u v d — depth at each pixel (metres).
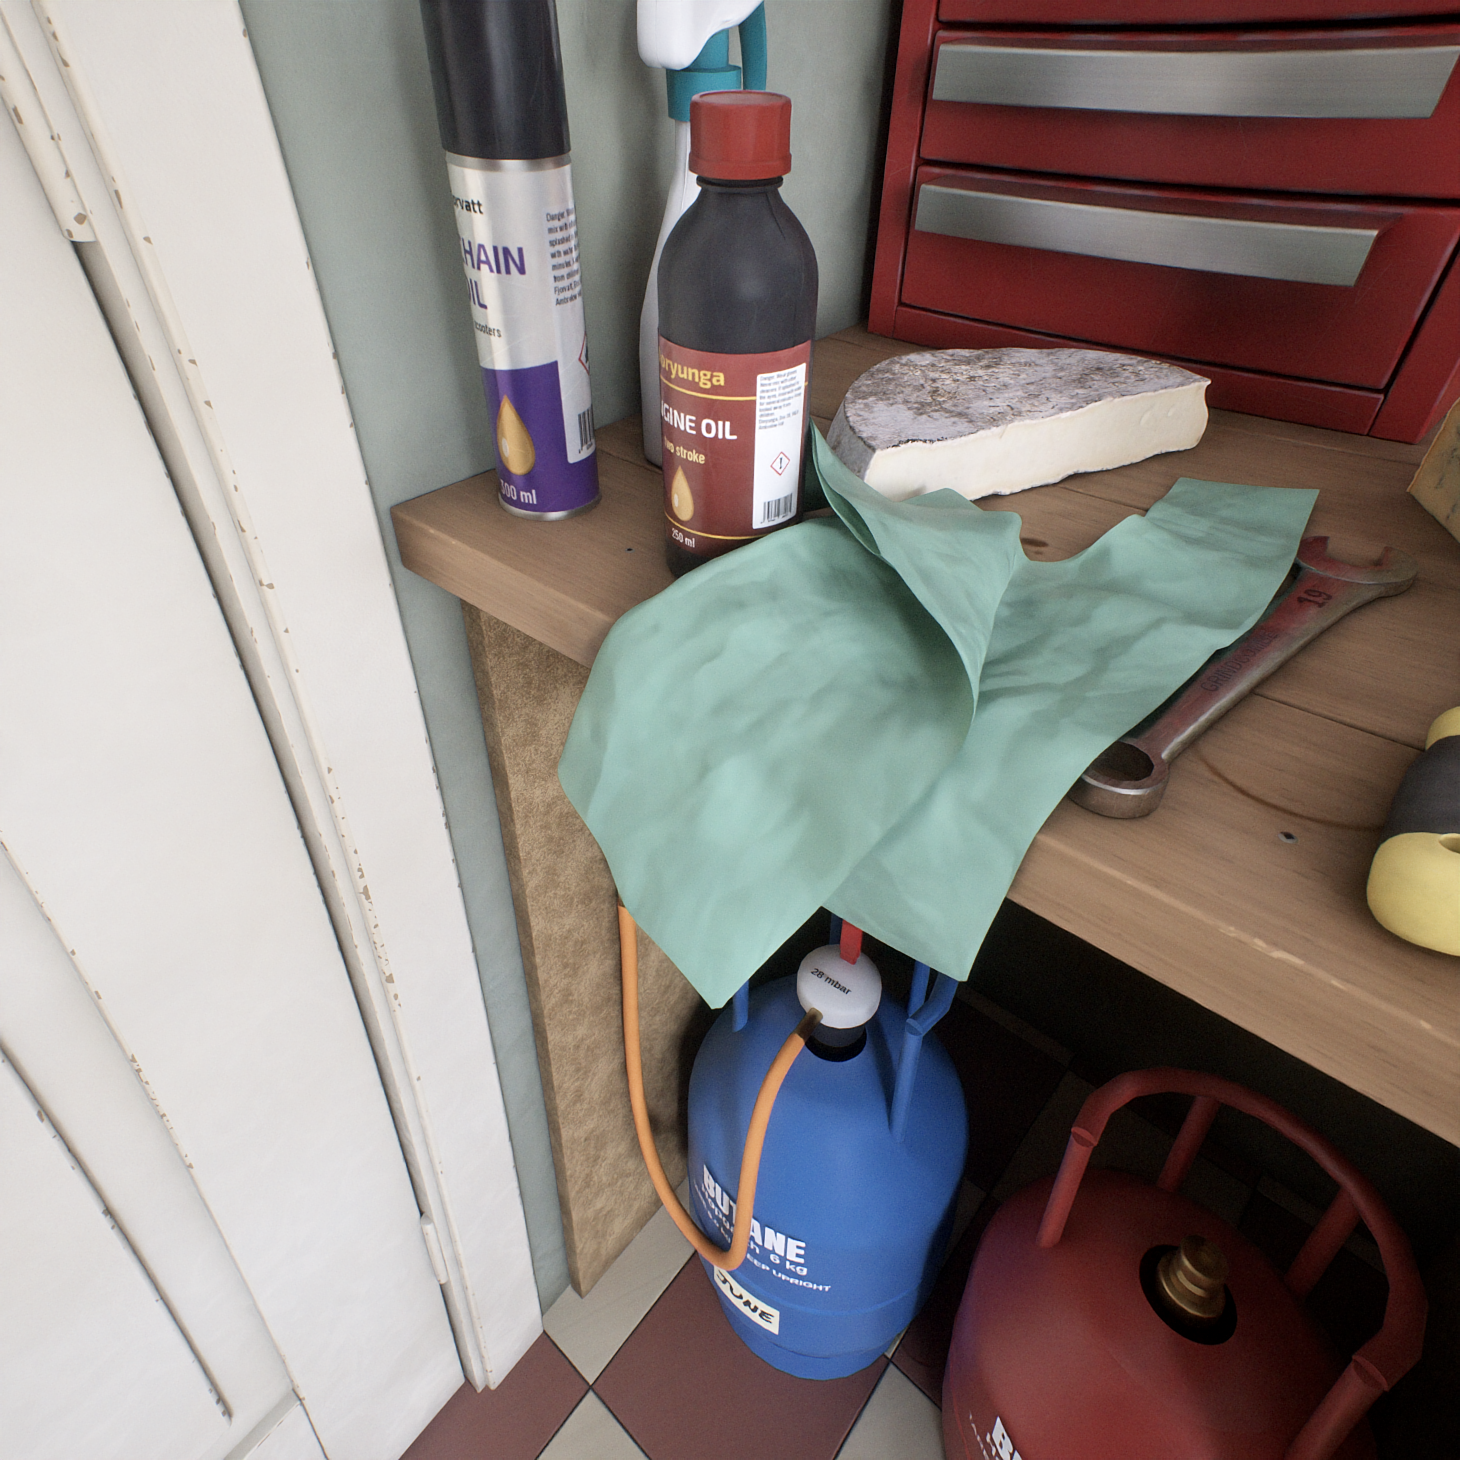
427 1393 0.937
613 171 0.533
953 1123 0.853
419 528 0.492
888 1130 0.804
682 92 0.460
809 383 0.402
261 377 0.424
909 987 1.340
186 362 0.403
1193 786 0.340
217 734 0.500
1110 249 0.572
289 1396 0.793
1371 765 0.350
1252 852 0.316
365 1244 0.771
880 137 0.691
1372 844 0.320
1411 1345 0.585
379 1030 0.664
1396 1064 0.279
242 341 0.414
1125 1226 0.737
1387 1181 1.064
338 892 0.584
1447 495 0.483
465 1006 0.703
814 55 0.614
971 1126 1.189
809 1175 0.800
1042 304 0.642
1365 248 0.506
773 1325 0.899
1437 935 0.277
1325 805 0.334
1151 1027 1.166
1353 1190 0.649
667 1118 1.031
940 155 0.645
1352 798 0.337
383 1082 0.720
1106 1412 0.676
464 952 0.678
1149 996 1.146
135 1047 0.543
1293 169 0.539
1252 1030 0.303
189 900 0.528
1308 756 0.353
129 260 0.386
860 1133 0.798
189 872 0.521
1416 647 0.406
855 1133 0.798
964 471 0.496
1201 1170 1.161
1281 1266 1.089
